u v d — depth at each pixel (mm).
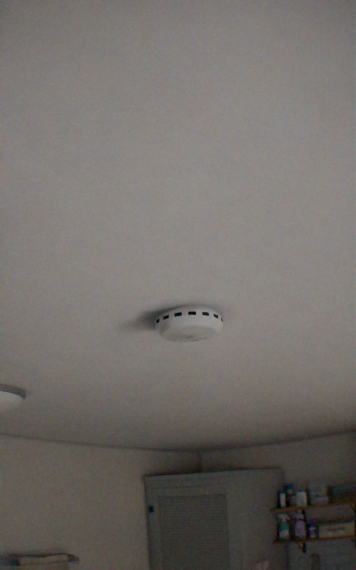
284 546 2819
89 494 2619
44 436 2439
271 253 612
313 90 343
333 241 586
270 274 671
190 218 530
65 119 374
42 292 700
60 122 377
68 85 336
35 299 723
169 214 521
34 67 313
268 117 378
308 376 1293
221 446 3366
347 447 3011
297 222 542
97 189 473
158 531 2764
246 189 480
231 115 376
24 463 2367
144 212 516
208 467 3582
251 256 619
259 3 254
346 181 465
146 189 476
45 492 2376
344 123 381
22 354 991
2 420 1892
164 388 1338
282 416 2025
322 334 940
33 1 245
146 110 369
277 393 1498
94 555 2383
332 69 317
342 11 252
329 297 759
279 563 2672
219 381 1284
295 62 313
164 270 648
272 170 450
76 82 333
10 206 491
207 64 319
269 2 252
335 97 349
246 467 3394
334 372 1271
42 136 392
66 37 285
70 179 454
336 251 611
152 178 459
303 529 2681
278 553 2715
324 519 2814
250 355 1055
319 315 835
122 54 307
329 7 250
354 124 381
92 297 724
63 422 1931
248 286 707
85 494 2594
